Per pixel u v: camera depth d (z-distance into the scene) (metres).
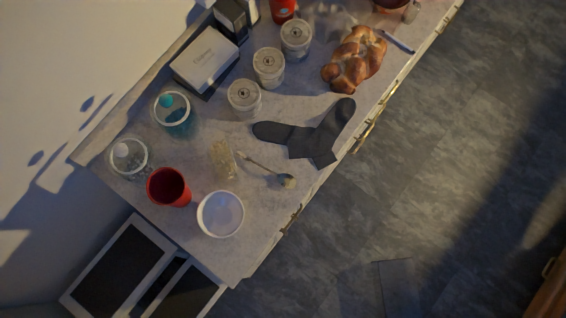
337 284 1.958
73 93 0.963
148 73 1.150
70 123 1.021
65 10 0.798
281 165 1.168
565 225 2.014
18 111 0.859
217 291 1.714
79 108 1.014
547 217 2.024
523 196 2.049
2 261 1.147
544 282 1.826
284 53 1.212
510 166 2.085
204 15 1.191
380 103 1.339
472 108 2.159
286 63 1.241
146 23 1.023
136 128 1.197
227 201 1.131
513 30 2.263
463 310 1.926
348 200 2.051
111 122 1.124
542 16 2.282
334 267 1.976
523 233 2.007
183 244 1.119
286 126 1.192
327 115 1.195
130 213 1.683
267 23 1.273
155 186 1.056
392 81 1.225
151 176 1.018
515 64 2.216
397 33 1.262
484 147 2.109
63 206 1.232
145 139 1.189
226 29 1.203
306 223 2.026
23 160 0.964
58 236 1.318
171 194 1.148
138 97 1.157
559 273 1.771
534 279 1.956
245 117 1.171
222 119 1.201
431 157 2.099
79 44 0.883
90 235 1.504
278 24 1.268
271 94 1.218
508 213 2.030
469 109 2.158
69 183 1.182
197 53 1.163
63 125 1.004
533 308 1.768
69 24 0.828
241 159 1.173
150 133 1.193
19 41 0.757
